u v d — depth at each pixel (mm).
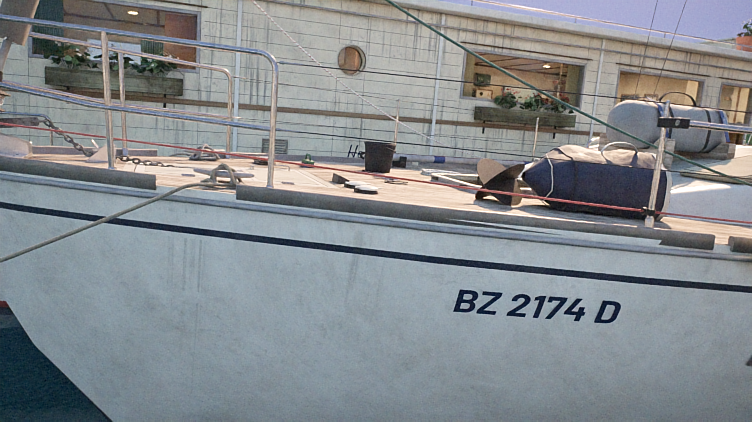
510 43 6421
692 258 2248
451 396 2646
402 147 6176
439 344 2436
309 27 5596
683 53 7343
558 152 2873
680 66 7364
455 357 2474
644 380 2523
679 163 3873
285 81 5606
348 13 5653
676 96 9286
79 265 2454
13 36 2468
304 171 3410
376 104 5984
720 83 7665
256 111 5558
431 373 2543
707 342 2402
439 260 2243
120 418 2906
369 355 2505
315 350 2522
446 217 2194
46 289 2556
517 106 6600
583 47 6704
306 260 2304
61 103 4956
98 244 2392
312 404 2762
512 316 2347
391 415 2781
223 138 5492
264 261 2326
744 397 2599
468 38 6226
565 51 6700
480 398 2646
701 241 2225
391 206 2201
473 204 2687
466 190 3238
